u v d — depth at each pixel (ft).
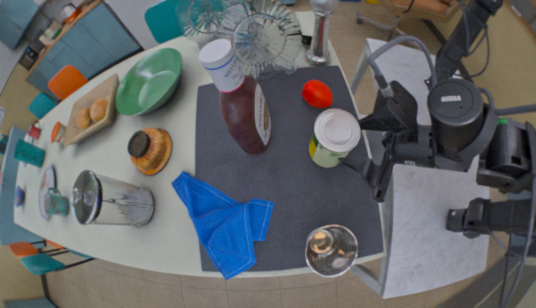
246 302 3.134
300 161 1.264
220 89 0.781
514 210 0.398
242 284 3.256
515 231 0.372
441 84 0.417
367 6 5.035
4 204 2.302
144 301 3.298
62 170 1.656
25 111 3.947
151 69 1.650
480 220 0.644
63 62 4.277
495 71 2.261
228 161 1.333
